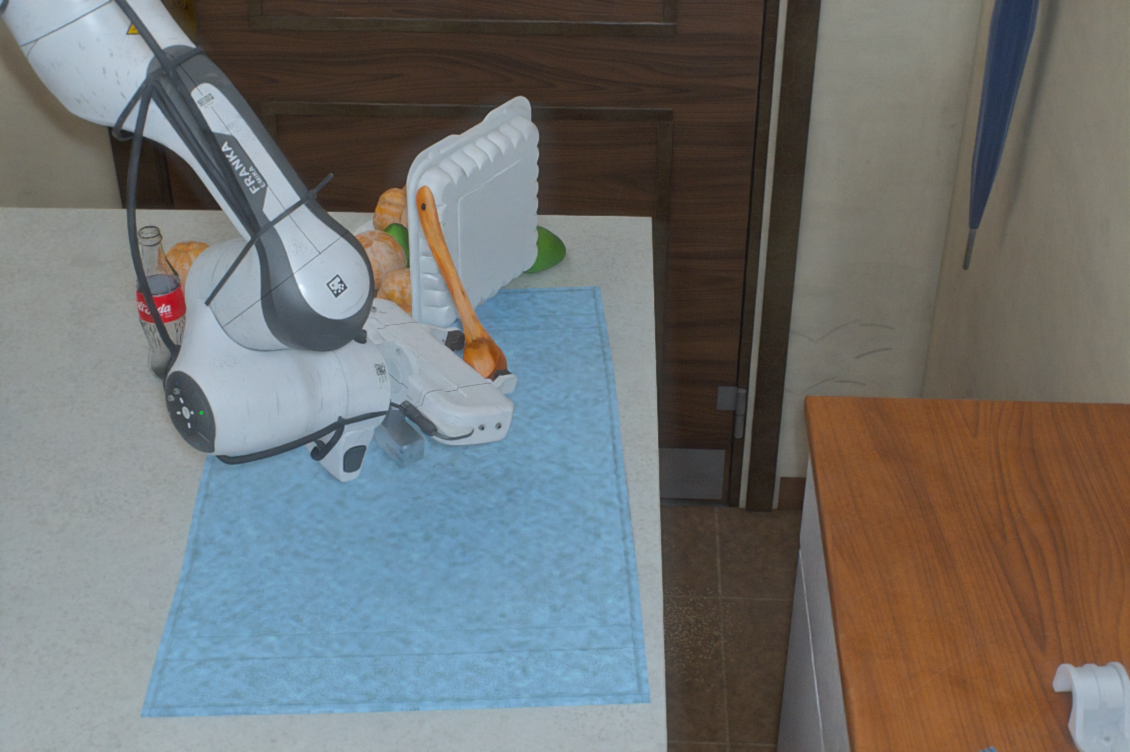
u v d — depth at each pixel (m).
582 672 1.304
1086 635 1.244
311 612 1.364
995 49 1.926
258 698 1.279
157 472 1.536
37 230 1.942
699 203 2.530
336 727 1.258
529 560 1.421
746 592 2.689
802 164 2.463
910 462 1.432
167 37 1.170
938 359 2.567
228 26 2.394
